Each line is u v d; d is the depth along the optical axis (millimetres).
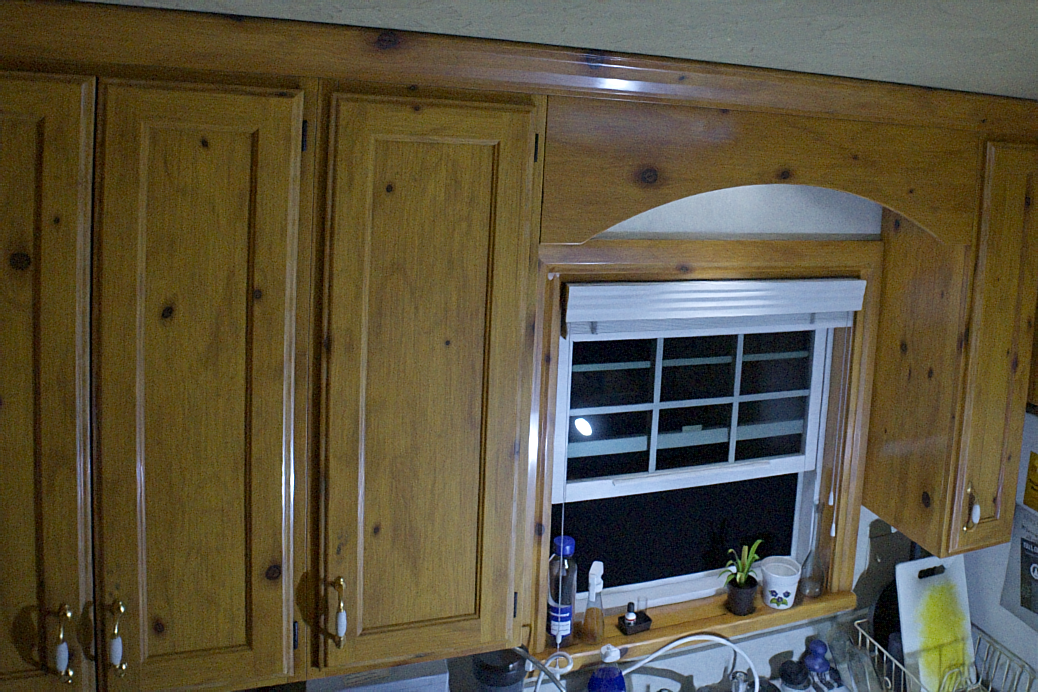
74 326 1018
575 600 1816
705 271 1741
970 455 1661
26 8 957
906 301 1836
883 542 2000
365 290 1170
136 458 1054
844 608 1913
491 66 1216
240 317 1108
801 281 1818
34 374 1008
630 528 1866
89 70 1027
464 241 1228
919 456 1760
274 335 1119
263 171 1103
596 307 1622
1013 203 1678
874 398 1924
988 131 1646
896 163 1560
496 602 1268
